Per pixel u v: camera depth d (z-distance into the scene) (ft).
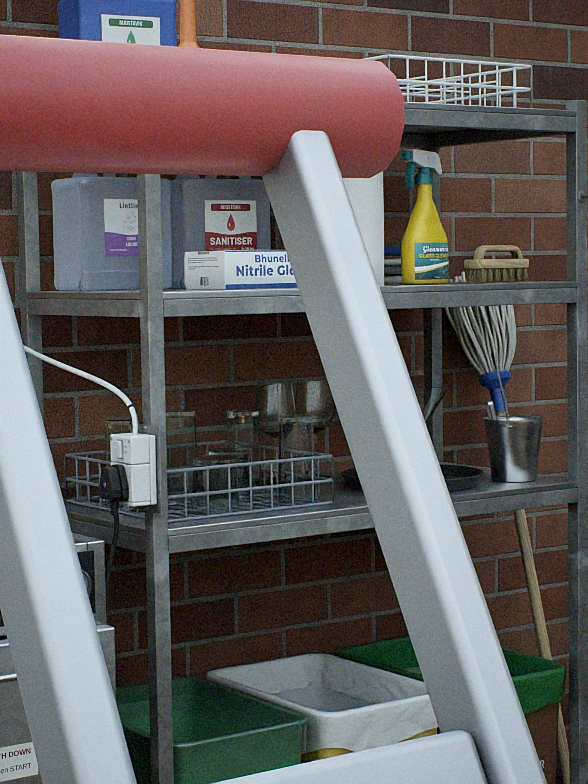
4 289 1.134
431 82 10.126
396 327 12.011
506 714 1.191
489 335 12.015
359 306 1.288
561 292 10.566
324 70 1.358
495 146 12.448
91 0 9.774
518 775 1.173
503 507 10.381
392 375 1.274
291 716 9.821
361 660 11.090
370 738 9.925
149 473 8.878
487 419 10.755
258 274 9.431
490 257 12.474
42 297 9.896
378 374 1.269
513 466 10.703
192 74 1.283
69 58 1.228
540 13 12.633
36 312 9.970
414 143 11.654
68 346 10.557
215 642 11.280
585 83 12.926
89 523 9.576
